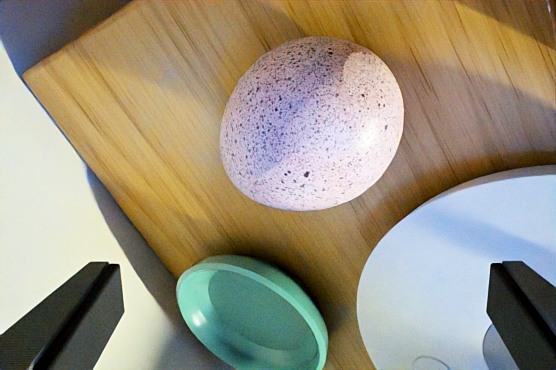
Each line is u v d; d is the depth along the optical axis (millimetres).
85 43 286
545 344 81
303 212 290
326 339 313
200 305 353
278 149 192
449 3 203
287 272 314
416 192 254
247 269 301
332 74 188
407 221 242
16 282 301
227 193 305
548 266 227
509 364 265
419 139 238
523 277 97
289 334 339
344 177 196
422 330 276
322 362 318
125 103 298
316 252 302
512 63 205
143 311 353
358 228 280
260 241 315
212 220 322
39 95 323
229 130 209
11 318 295
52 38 344
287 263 316
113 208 352
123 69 285
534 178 208
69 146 338
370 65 193
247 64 253
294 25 233
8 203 306
